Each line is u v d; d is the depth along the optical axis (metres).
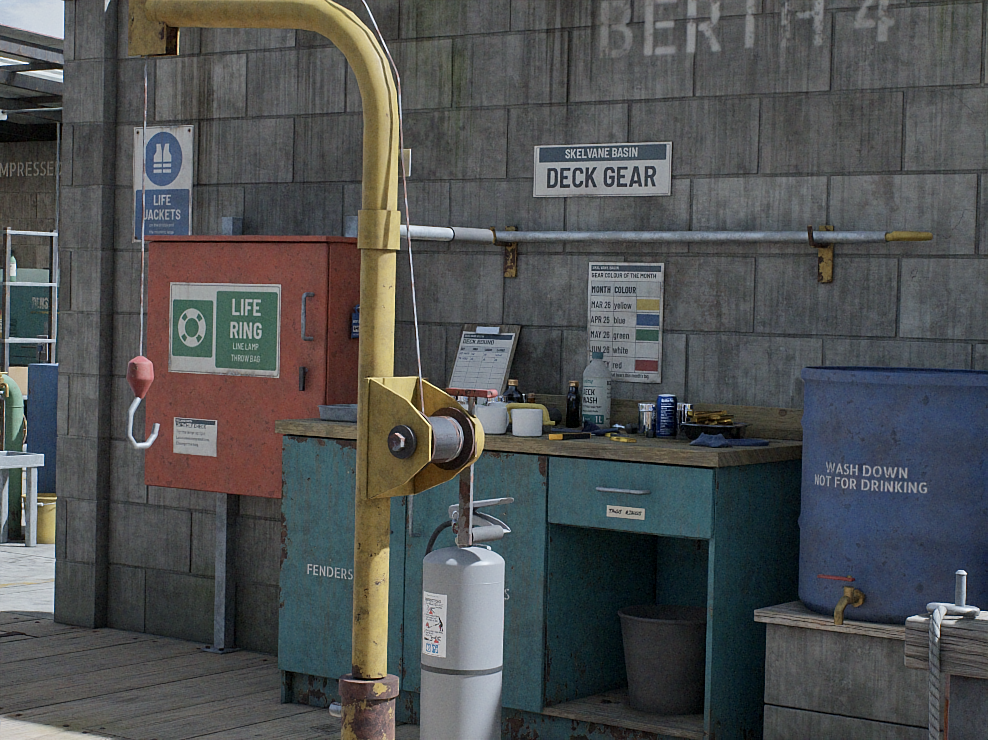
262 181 7.112
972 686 2.785
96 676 6.628
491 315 6.542
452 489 5.844
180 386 6.882
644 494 5.436
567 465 5.610
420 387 3.751
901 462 5.073
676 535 5.430
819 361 5.861
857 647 5.157
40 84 15.200
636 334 6.217
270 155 7.088
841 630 5.150
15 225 18.528
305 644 6.180
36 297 16.268
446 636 5.010
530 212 6.447
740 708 5.507
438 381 6.671
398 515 5.961
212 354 6.792
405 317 6.749
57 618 7.670
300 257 6.559
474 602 5.003
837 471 5.165
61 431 7.643
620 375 6.253
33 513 9.893
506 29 6.491
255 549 7.157
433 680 5.034
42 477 10.330
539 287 6.430
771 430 5.892
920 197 5.671
